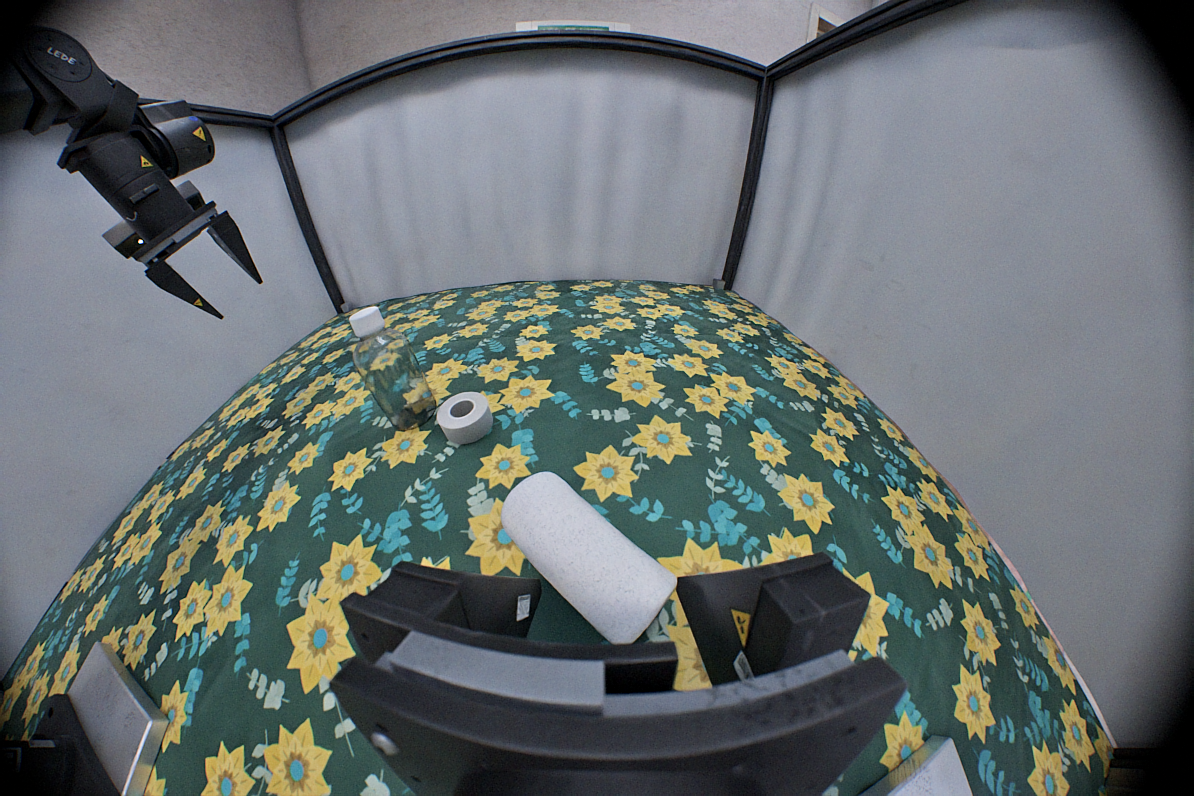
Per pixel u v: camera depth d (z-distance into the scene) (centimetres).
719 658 6.1
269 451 21.3
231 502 15.1
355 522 16.7
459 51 24.6
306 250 46.8
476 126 39.0
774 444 23.6
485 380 31.9
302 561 13.2
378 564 14.5
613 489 20.5
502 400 28.9
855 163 21.8
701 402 28.7
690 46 25.4
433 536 16.8
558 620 13.1
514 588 9.1
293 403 28.7
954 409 16.0
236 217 24.9
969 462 14.1
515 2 36.1
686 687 9.7
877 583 11.6
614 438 24.7
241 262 14.3
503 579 8.2
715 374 33.1
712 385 31.2
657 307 52.1
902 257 20.1
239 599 9.2
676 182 50.9
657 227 59.4
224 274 25.9
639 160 46.9
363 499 18.5
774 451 22.9
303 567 12.9
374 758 5.4
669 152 45.5
